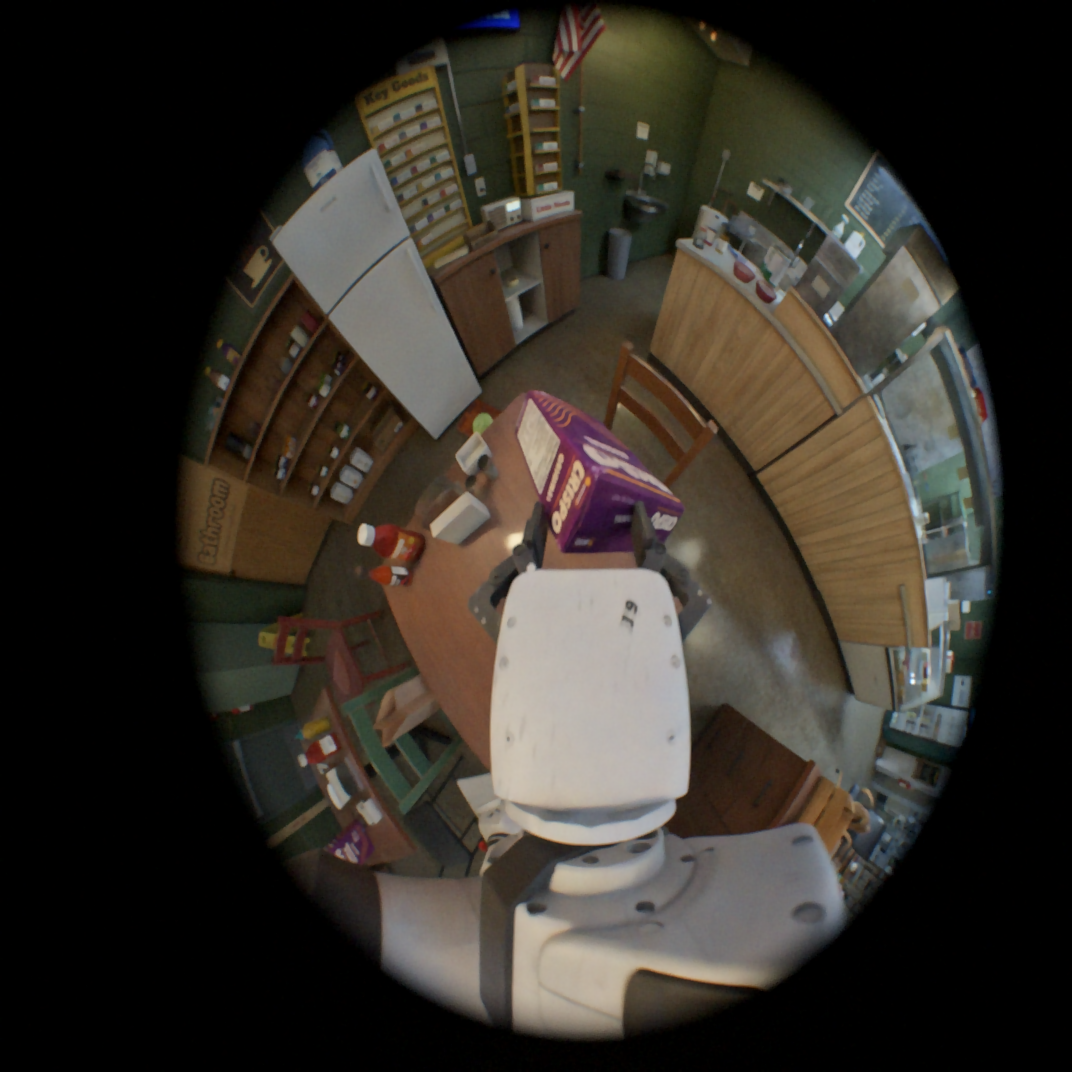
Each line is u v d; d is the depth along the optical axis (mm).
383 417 1149
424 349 845
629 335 1675
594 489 138
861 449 512
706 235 727
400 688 373
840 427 590
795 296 471
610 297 1816
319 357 493
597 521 157
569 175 833
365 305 423
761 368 877
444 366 1031
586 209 1185
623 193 1173
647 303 1830
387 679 985
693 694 1100
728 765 667
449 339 938
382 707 341
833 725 934
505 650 83
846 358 407
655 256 2205
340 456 852
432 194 432
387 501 1265
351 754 297
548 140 424
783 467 1078
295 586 848
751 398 1054
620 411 1477
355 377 816
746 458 1360
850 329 350
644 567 125
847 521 741
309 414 572
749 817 379
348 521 1140
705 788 661
